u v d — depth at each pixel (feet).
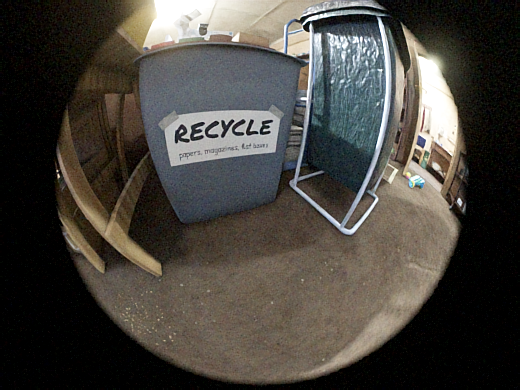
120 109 0.921
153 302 0.413
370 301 0.455
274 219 1.373
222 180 1.120
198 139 0.847
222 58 0.603
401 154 3.965
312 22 0.677
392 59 0.336
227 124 0.887
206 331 0.371
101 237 0.569
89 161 0.548
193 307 0.521
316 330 0.393
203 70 0.603
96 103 0.604
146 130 0.633
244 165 1.140
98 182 0.661
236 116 0.882
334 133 1.198
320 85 1.128
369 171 0.844
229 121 0.881
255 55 0.667
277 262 0.951
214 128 0.860
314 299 0.637
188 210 1.116
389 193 1.819
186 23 1.207
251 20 5.355
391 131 0.735
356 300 0.525
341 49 0.695
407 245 0.782
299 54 7.379
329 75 0.977
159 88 0.528
